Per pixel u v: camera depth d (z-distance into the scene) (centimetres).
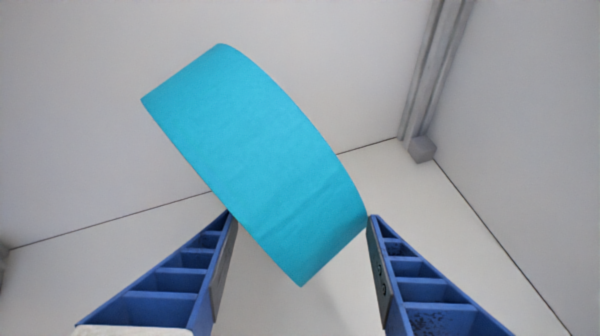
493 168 39.9
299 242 15.0
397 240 15.2
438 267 40.8
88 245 43.5
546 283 37.2
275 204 14.0
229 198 13.5
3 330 37.4
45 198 39.3
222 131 13.9
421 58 42.1
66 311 38.5
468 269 40.5
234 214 13.5
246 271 41.0
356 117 47.4
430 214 45.3
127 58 30.9
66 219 42.9
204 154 13.6
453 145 45.8
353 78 41.9
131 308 12.1
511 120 35.6
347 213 15.9
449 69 42.1
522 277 39.8
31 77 29.3
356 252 42.2
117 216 45.6
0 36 26.4
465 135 43.0
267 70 36.9
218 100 14.4
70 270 41.5
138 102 34.4
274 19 32.9
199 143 13.7
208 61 16.1
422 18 38.8
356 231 17.7
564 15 27.7
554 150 31.9
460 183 46.6
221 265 14.0
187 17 30.0
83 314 38.3
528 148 34.6
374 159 51.3
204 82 15.1
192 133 13.9
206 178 13.4
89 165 38.0
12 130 32.1
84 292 39.8
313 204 14.7
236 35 32.8
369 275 40.3
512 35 32.7
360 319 37.3
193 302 11.9
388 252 15.4
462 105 42.0
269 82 14.5
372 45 39.2
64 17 26.9
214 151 13.6
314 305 38.3
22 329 37.4
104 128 35.3
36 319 38.0
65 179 38.3
